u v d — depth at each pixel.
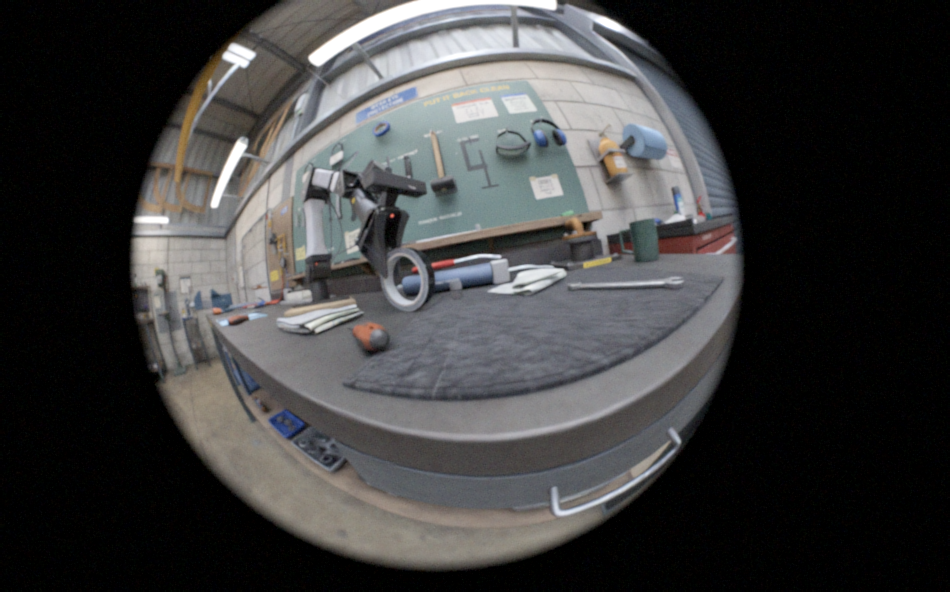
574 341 0.094
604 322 0.099
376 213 0.291
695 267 0.074
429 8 0.264
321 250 0.511
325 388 0.092
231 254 1.783
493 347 0.122
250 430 0.432
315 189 0.498
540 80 0.590
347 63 1.129
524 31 0.640
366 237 0.325
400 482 0.090
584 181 0.600
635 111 0.390
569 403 0.051
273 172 1.244
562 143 0.546
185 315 0.803
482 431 0.053
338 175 0.385
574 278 0.283
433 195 0.772
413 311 0.312
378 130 0.845
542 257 0.642
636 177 0.492
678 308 0.051
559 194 0.624
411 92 0.802
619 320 0.090
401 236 0.353
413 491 0.087
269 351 0.146
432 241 0.682
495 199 0.702
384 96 0.858
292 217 1.086
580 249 0.438
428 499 0.084
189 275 1.056
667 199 0.413
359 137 0.883
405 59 1.035
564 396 0.057
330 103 1.253
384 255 0.324
